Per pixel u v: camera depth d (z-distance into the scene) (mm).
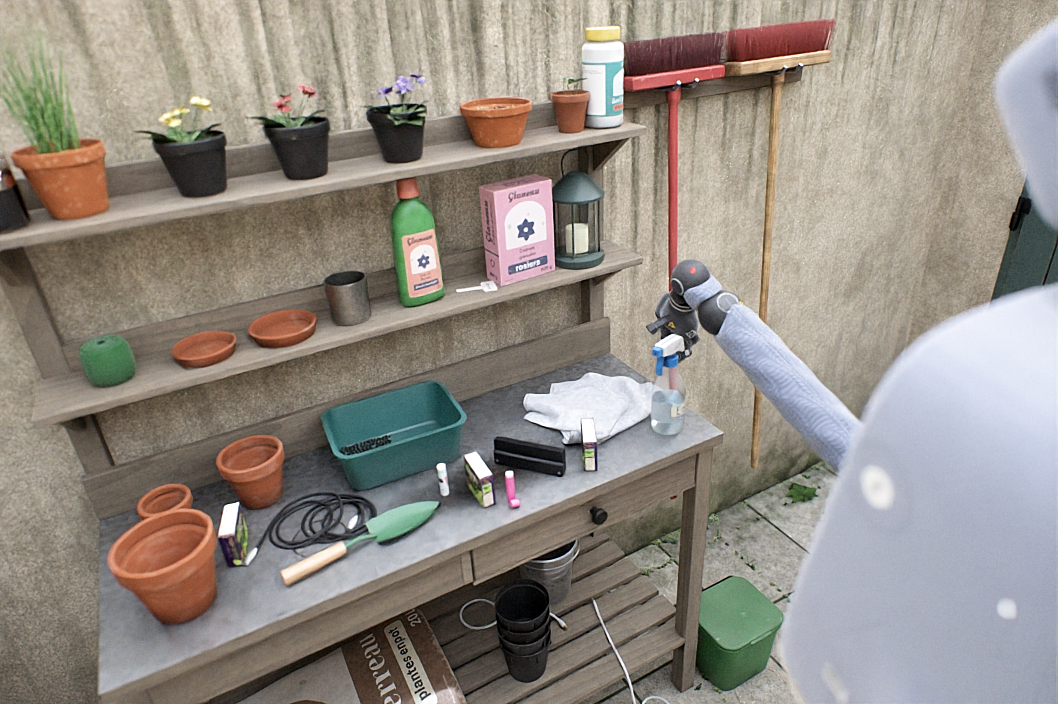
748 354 1285
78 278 1250
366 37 1324
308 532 1297
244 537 1263
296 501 1373
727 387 2271
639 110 1687
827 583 637
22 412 1291
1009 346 491
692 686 1919
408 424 1569
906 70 2091
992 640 457
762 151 1936
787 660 746
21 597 1425
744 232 2027
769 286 2175
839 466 1195
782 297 2227
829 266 2281
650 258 1890
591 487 1368
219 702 1713
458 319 1670
